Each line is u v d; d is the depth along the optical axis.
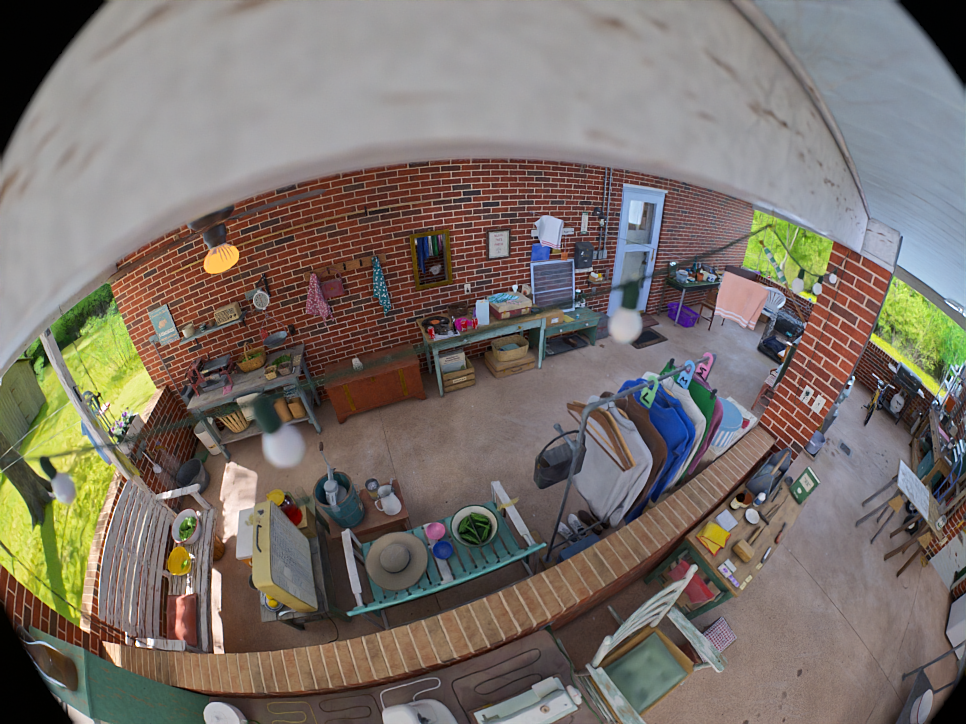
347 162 0.154
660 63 0.131
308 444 2.923
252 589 1.521
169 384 2.337
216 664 0.623
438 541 1.916
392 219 2.773
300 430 3.079
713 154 0.195
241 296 2.420
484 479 2.669
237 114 0.074
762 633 1.290
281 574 1.118
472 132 0.130
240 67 0.059
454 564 1.690
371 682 0.833
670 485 1.586
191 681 0.477
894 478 1.450
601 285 4.413
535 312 0.299
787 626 1.248
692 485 1.544
